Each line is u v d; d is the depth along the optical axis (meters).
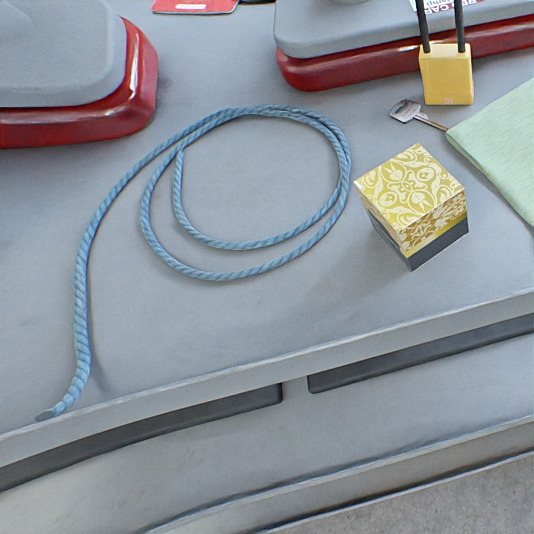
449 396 0.669
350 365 0.677
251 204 0.356
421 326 0.277
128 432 0.638
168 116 0.412
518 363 0.690
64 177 0.377
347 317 0.306
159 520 0.601
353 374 0.670
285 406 0.670
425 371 0.689
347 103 0.410
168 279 0.325
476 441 1.029
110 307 0.315
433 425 0.650
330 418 0.659
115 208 0.360
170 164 0.381
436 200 0.288
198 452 0.640
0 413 0.284
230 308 0.312
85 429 0.268
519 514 1.125
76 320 0.305
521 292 0.278
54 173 0.379
